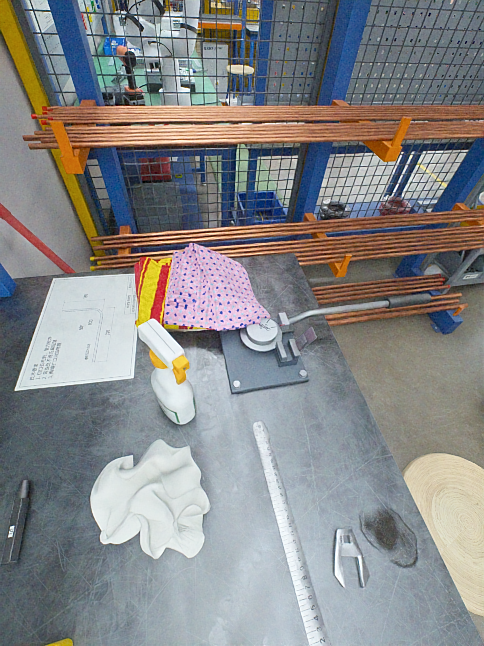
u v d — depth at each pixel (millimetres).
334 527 437
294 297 726
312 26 1128
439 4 1153
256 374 577
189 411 489
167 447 489
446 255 1914
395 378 1536
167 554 407
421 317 1813
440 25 1205
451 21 1202
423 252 1257
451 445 1336
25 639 351
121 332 633
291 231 1290
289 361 578
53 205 1128
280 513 443
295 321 618
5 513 426
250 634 364
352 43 951
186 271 641
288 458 493
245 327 609
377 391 1484
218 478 469
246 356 601
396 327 1752
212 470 476
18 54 928
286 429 523
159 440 498
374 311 1625
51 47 1167
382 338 1695
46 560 396
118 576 390
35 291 693
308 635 365
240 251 1196
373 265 2099
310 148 1257
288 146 1340
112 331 633
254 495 457
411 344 1680
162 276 654
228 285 634
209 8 3510
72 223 1306
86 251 1448
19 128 942
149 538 414
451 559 629
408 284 1803
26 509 423
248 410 541
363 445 513
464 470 742
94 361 586
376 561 415
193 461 455
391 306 638
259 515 441
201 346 622
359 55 1228
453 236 1341
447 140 1566
